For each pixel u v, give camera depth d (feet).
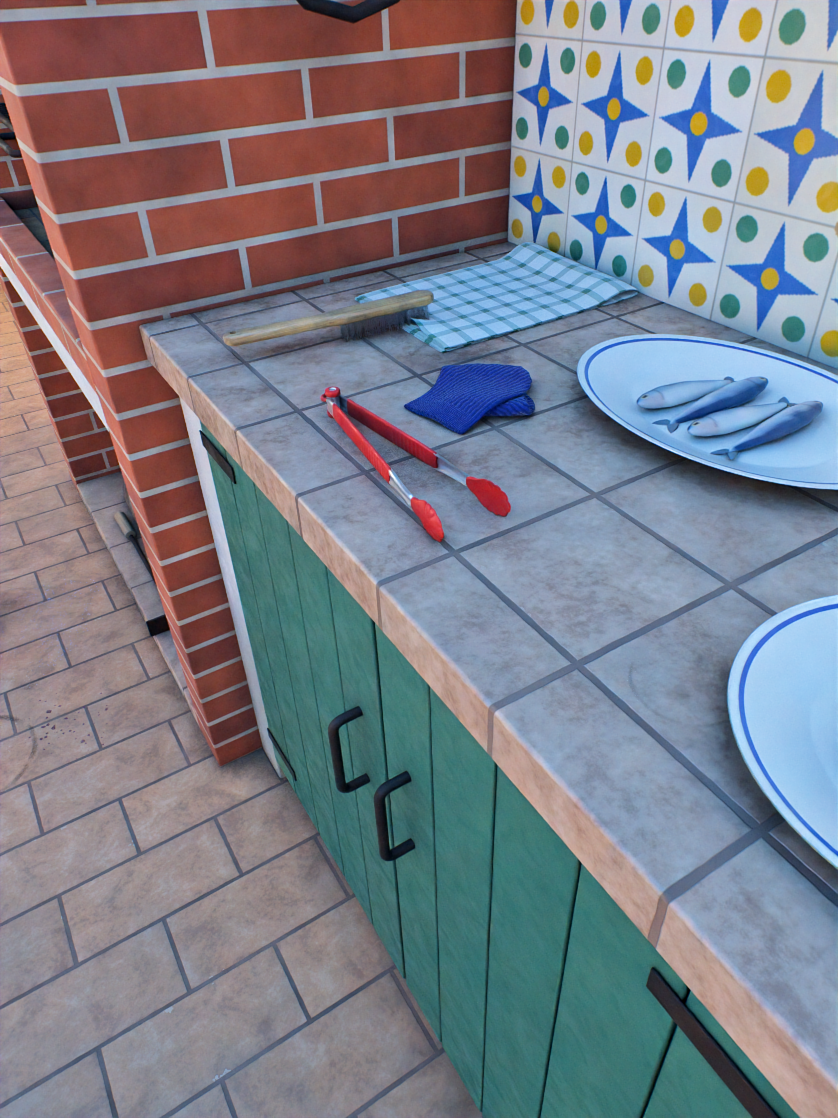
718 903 1.318
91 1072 3.813
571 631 1.841
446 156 3.821
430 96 3.630
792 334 2.994
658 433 2.489
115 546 6.881
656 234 3.378
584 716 1.639
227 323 3.430
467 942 2.723
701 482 2.325
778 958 1.246
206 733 5.164
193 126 3.179
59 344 4.577
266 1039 3.895
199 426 3.557
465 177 3.932
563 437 2.561
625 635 1.825
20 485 8.032
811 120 2.670
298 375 2.993
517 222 4.123
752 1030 1.240
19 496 7.869
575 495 2.291
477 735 1.776
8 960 4.245
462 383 2.781
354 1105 3.667
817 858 1.377
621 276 3.630
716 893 1.331
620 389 2.750
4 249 5.418
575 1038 2.159
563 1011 2.166
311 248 3.694
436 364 3.036
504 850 2.130
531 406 2.703
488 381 2.790
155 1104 3.699
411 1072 3.764
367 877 3.779
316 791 4.141
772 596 1.918
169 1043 3.898
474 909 2.531
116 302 3.361
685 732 1.599
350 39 3.327
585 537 2.129
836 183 2.669
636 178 3.369
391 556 2.088
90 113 2.978
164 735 5.411
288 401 2.824
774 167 2.834
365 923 4.332
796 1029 1.167
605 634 1.830
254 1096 3.709
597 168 3.534
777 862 1.373
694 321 3.289
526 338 3.207
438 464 2.376
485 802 2.128
